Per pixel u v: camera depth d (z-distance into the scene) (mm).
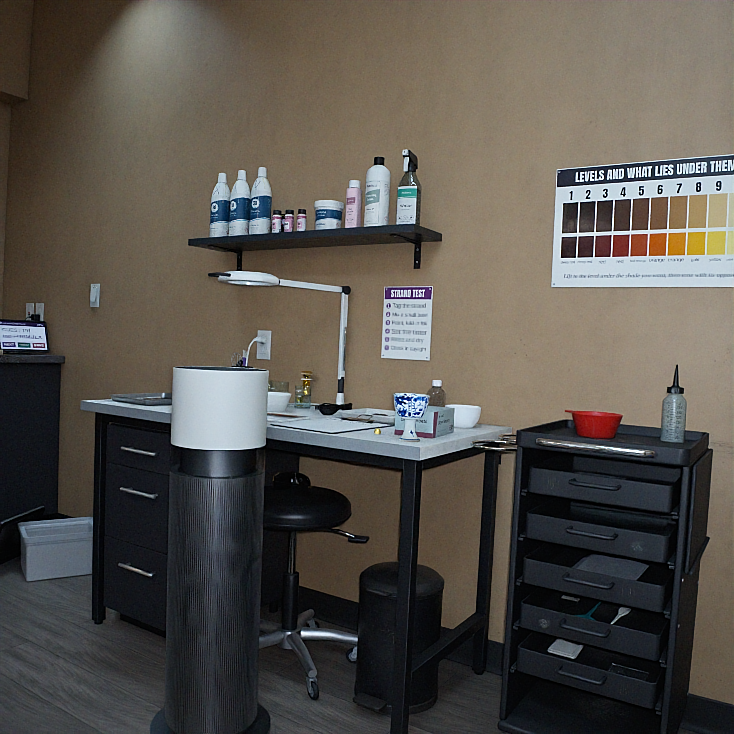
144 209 3074
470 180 2206
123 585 2301
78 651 2157
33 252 3566
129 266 3132
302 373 2517
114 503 2322
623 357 1950
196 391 1613
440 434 1836
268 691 1979
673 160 1866
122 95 3164
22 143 3631
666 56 1875
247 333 2734
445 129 2253
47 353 3495
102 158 3244
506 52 2134
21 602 2520
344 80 2473
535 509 1629
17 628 2294
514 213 2126
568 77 2028
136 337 3106
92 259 3285
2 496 3193
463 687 2056
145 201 3071
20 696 1857
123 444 2293
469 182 2208
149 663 2109
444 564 2264
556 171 2052
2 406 3171
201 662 1631
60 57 3443
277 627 2158
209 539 1621
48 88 3499
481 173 2185
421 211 2304
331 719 1844
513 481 2132
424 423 1792
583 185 2004
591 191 1991
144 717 1799
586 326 2007
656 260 1894
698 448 1497
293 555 2143
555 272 2052
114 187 3193
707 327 1828
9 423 3205
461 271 2226
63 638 2243
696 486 1404
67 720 1757
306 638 2153
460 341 2229
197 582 1626
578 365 2021
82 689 1922
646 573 1670
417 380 2316
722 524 1808
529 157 2098
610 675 1470
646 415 1916
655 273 1896
